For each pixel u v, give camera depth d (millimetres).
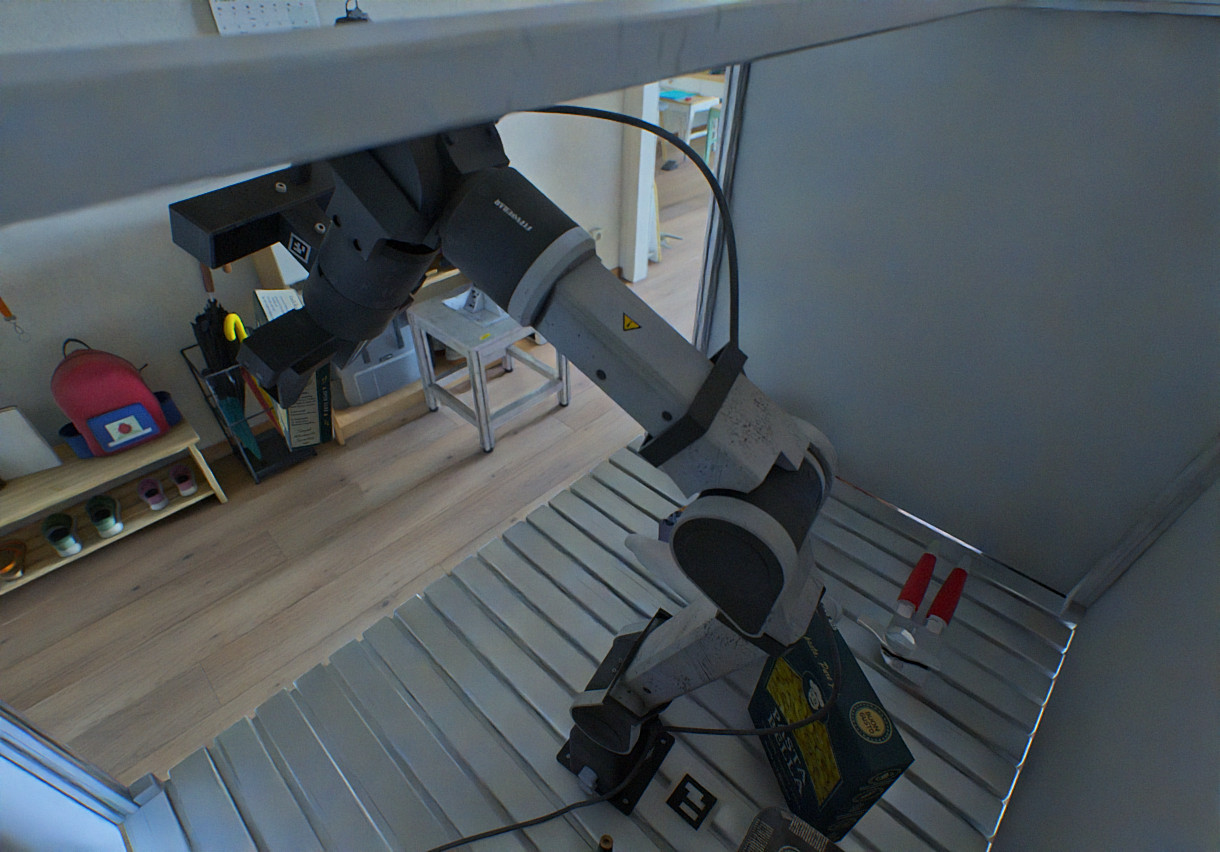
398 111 113
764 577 280
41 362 1747
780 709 551
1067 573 730
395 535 1967
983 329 666
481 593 749
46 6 1433
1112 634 577
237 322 1818
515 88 129
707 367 300
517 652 688
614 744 498
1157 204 522
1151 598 539
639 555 610
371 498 2095
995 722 625
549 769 591
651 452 295
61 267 1677
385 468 2212
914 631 707
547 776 586
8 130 78
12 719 441
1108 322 584
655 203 3281
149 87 86
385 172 274
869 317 754
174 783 580
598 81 145
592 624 716
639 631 523
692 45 162
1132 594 593
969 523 790
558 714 633
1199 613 433
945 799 572
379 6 1924
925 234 662
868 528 829
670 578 568
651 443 291
